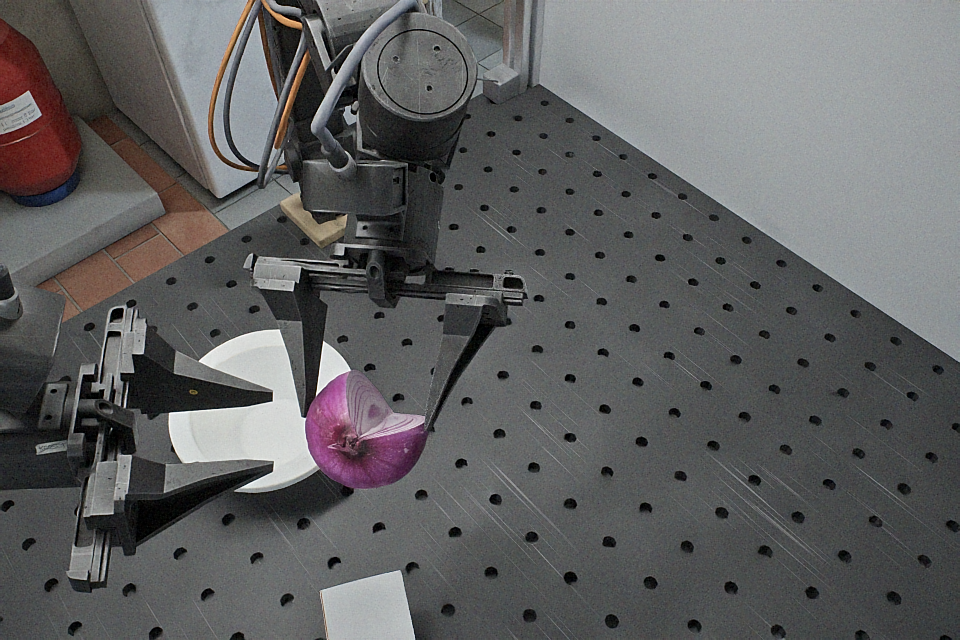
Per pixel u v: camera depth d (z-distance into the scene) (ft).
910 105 2.498
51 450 1.318
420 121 1.372
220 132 6.641
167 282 3.128
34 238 6.621
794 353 2.898
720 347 2.915
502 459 2.641
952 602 2.350
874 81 2.547
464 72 1.399
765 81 2.865
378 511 2.530
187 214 7.157
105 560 1.275
